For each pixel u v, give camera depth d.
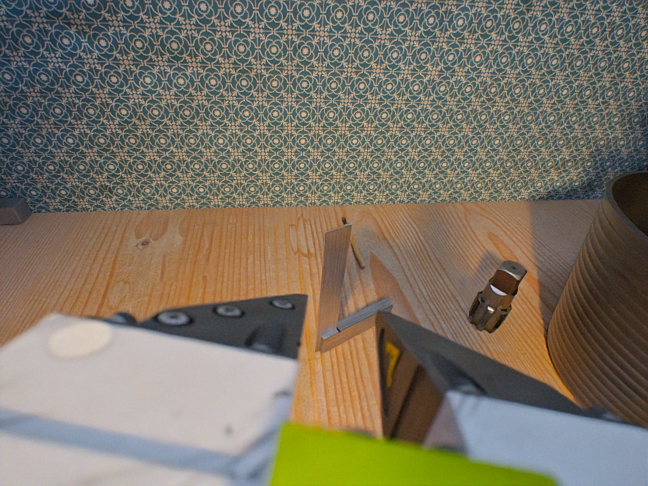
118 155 0.599
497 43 0.567
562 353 0.423
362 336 0.470
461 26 0.543
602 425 0.056
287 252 0.600
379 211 0.723
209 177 0.649
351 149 0.653
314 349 0.449
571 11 0.551
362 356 0.446
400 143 0.659
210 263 0.566
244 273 0.553
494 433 0.051
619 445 0.053
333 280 0.371
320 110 0.597
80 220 0.636
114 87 0.530
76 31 0.479
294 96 0.576
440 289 0.551
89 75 0.515
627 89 0.652
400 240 0.647
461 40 0.556
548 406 0.063
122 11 0.472
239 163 0.639
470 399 0.056
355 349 0.453
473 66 0.585
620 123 0.698
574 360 0.400
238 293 0.518
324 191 0.704
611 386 0.355
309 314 0.495
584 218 0.751
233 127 0.595
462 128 0.657
